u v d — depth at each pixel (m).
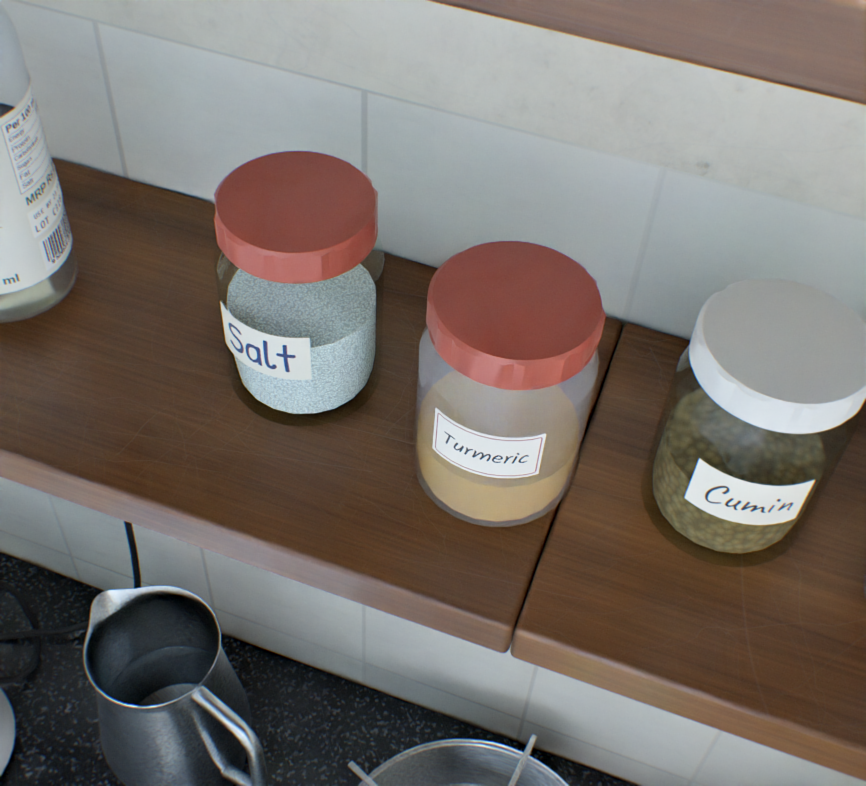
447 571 0.488
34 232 0.538
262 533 0.497
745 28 0.247
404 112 0.549
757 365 0.426
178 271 0.602
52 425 0.530
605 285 0.584
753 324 0.440
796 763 0.866
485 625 0.477
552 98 0.513
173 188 0.646
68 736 0.989
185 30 0.560
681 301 0.573
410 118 0.550
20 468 0.523
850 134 0.475
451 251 0.605
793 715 0.452
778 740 0.460
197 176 0.632
